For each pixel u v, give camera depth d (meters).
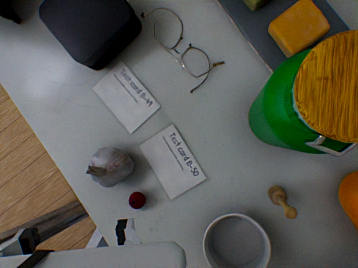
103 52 0.409
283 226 0.400
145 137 0.435
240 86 0.412
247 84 0.410
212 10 0.419
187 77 0.425
